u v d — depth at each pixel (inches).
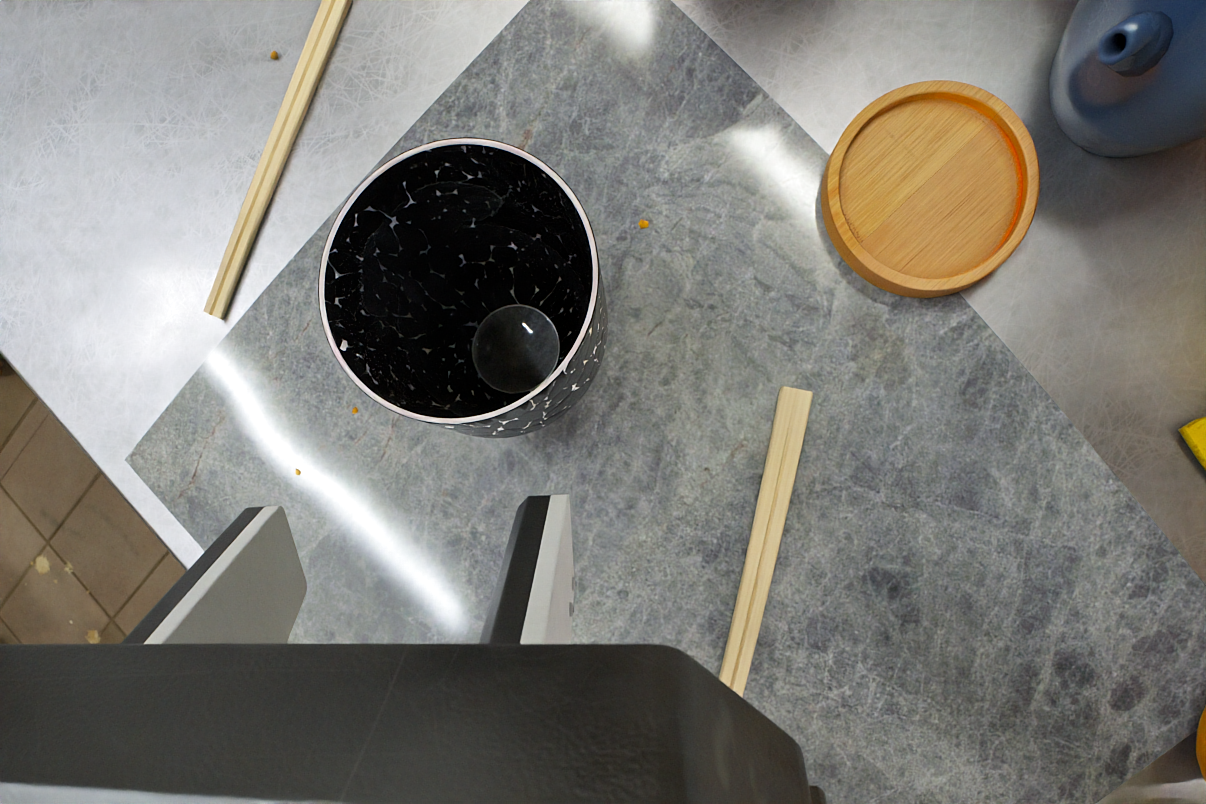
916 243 9.81
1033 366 10.03
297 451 12.40
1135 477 9.99
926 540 10.71
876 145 9.70
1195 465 9.80
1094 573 10.27
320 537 12.58
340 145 11.44
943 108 9.46
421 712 3.03
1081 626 10.43
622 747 2.78
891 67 9.71
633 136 10.52
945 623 10.85
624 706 2.92
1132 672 10.38
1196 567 10.01
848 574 11.02
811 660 11.35
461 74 10.83
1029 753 10.89
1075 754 10.75
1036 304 9.88
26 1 12.02
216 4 11.40
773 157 10.19
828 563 11.06
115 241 12.47
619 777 2.68
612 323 11.08
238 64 11.51
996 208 9.54
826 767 11.57
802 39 9.87
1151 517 10.03
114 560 56.20
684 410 11.10
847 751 11.47
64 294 12.83
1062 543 10.30
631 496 11.48
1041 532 10.34
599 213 10.83
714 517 11.28
